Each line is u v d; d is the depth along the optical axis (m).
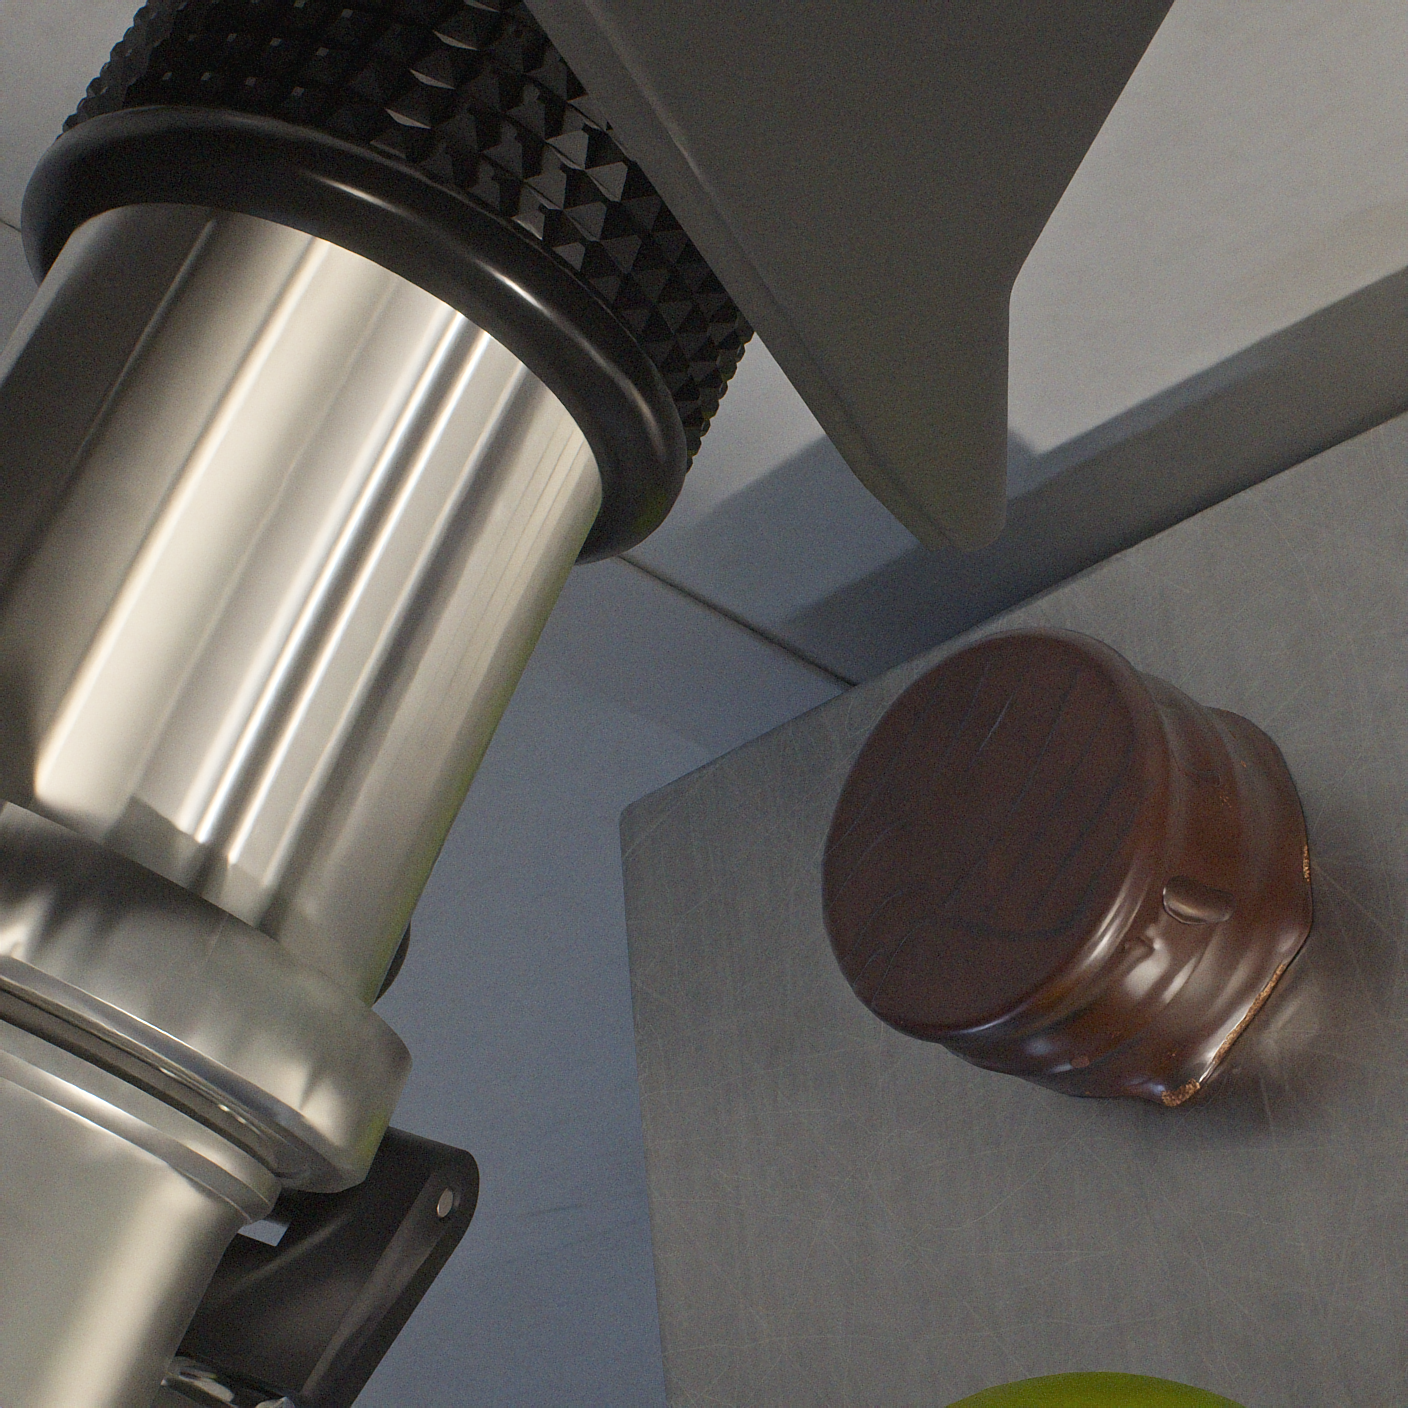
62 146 0.085
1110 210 0.355
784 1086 0.392
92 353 0.081
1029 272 0.365
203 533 0.080
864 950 0.342
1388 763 0.343
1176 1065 0.345
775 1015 0.398
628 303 0.088
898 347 0.069
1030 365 0.386
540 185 0.085
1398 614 0.349
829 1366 0.372
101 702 0.077
